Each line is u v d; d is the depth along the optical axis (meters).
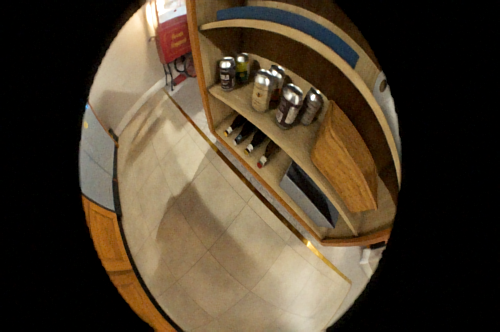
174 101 0.963
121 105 0.667
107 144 0.450
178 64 1.183
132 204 0.498
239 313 0.289
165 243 0.443
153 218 0.494
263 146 0.603
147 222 0.473
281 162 0.565
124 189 0.531
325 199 0.473
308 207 0.392
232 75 0.352
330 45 0.069
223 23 0.156
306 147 0.305
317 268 0.381
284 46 0.274
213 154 0.697
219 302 0.324
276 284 0.378
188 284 0.355
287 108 0.260
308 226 0.422
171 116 0.861
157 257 0.389
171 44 0.637
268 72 0.272
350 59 0.052
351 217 0.198
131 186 0.556
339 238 0.273
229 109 0.665
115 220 0.296
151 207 0.521
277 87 0.329
